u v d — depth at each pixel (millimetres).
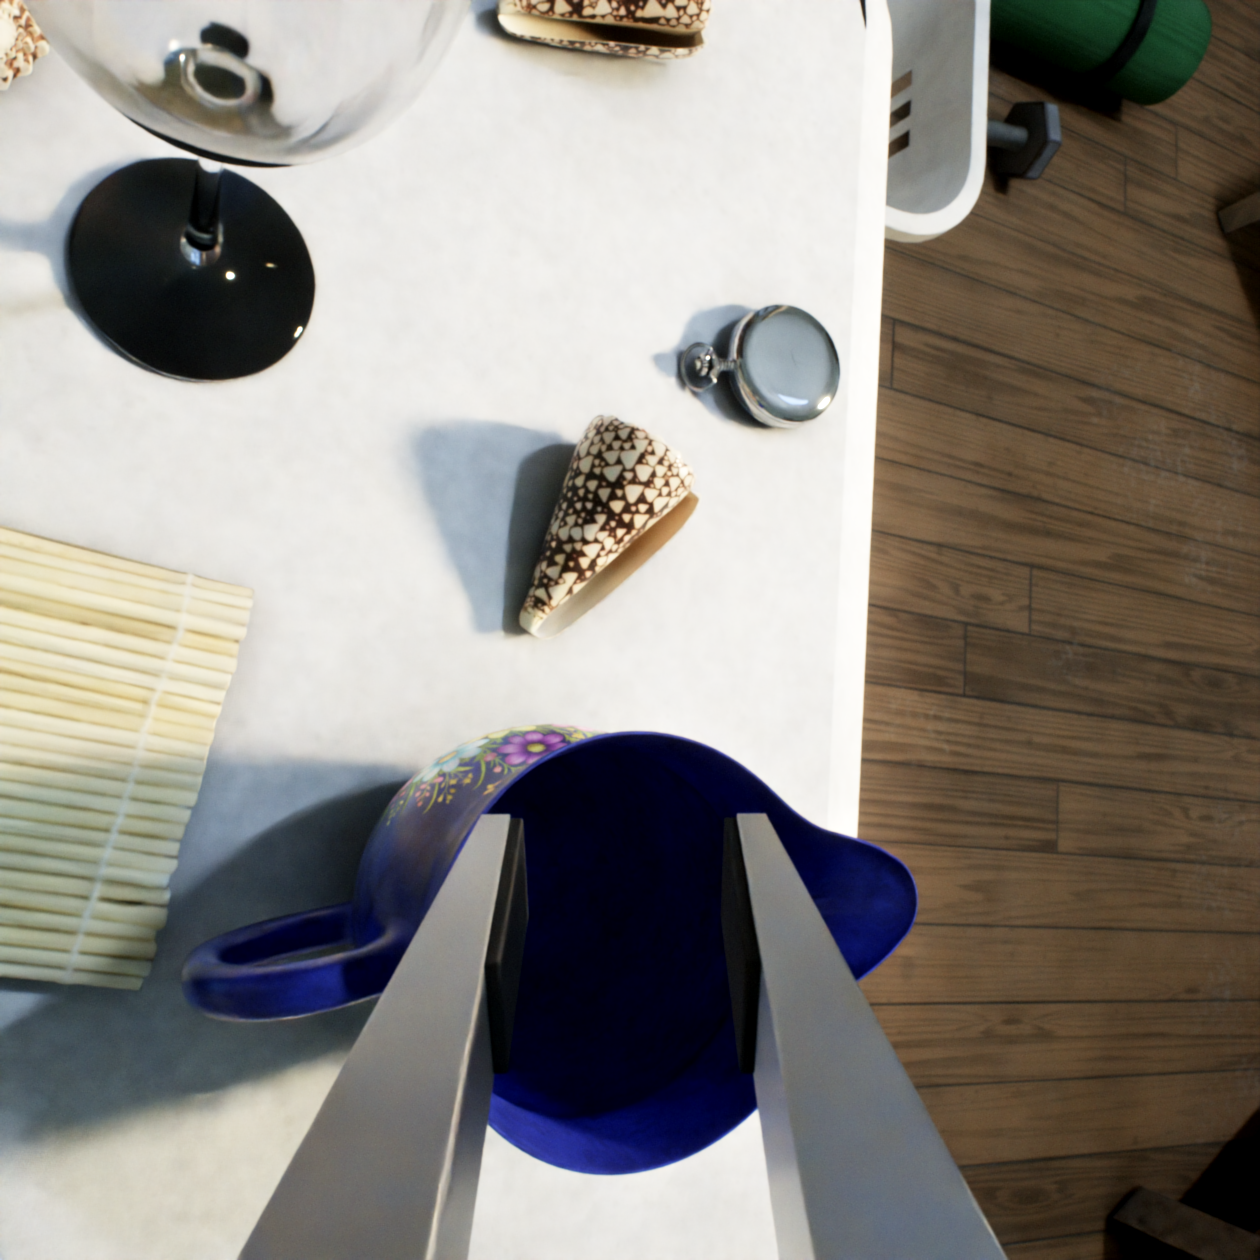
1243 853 1435
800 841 248
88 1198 281
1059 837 1292
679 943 305
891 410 1245
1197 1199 1331
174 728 291
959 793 1231
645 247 384
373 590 329
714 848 288
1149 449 1436
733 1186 361
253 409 319
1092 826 1318
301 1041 309
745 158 408
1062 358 1380
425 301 346
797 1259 101
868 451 430
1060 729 1311
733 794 249
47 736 278
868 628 1198
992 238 1347
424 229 348
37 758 277
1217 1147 1356
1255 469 1532
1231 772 1441
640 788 309
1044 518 1336
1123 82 1387
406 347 341
